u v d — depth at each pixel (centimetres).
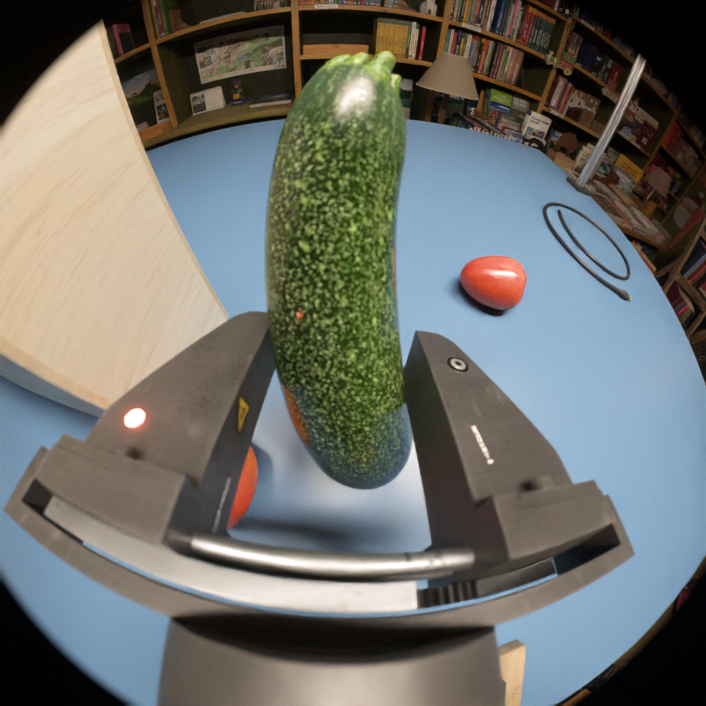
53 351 6.3
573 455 18.2
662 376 22.2
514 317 24.7
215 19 44.8
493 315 24.7
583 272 29.7
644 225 93.5
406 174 37.3
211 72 81.5
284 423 19.4
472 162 43.1
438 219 31.5
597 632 9.1
